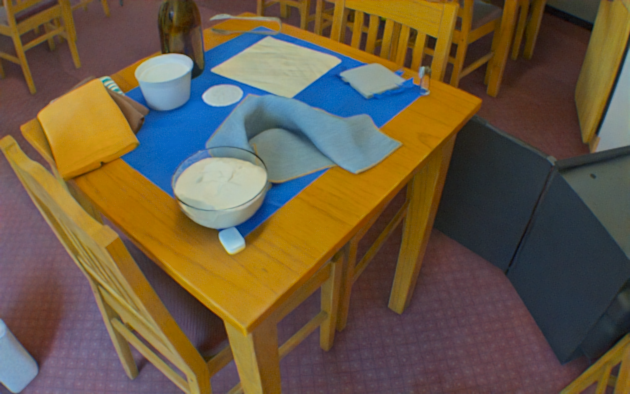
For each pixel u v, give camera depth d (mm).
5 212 1729
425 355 1366
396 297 1435
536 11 2578
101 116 840
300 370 1327
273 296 631
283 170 808
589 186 1197
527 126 2244
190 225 717
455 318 1460
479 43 2904
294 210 746
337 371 1327
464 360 1350
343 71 1046
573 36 3170
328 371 1327
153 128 893
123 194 762
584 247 1173
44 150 845
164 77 917
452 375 1315
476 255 1649
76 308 1432
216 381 1289
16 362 1149
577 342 1234
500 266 1586
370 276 1579
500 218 1489
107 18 3146
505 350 1370
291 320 1450
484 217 1536
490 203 1490
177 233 705
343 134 833
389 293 1531
